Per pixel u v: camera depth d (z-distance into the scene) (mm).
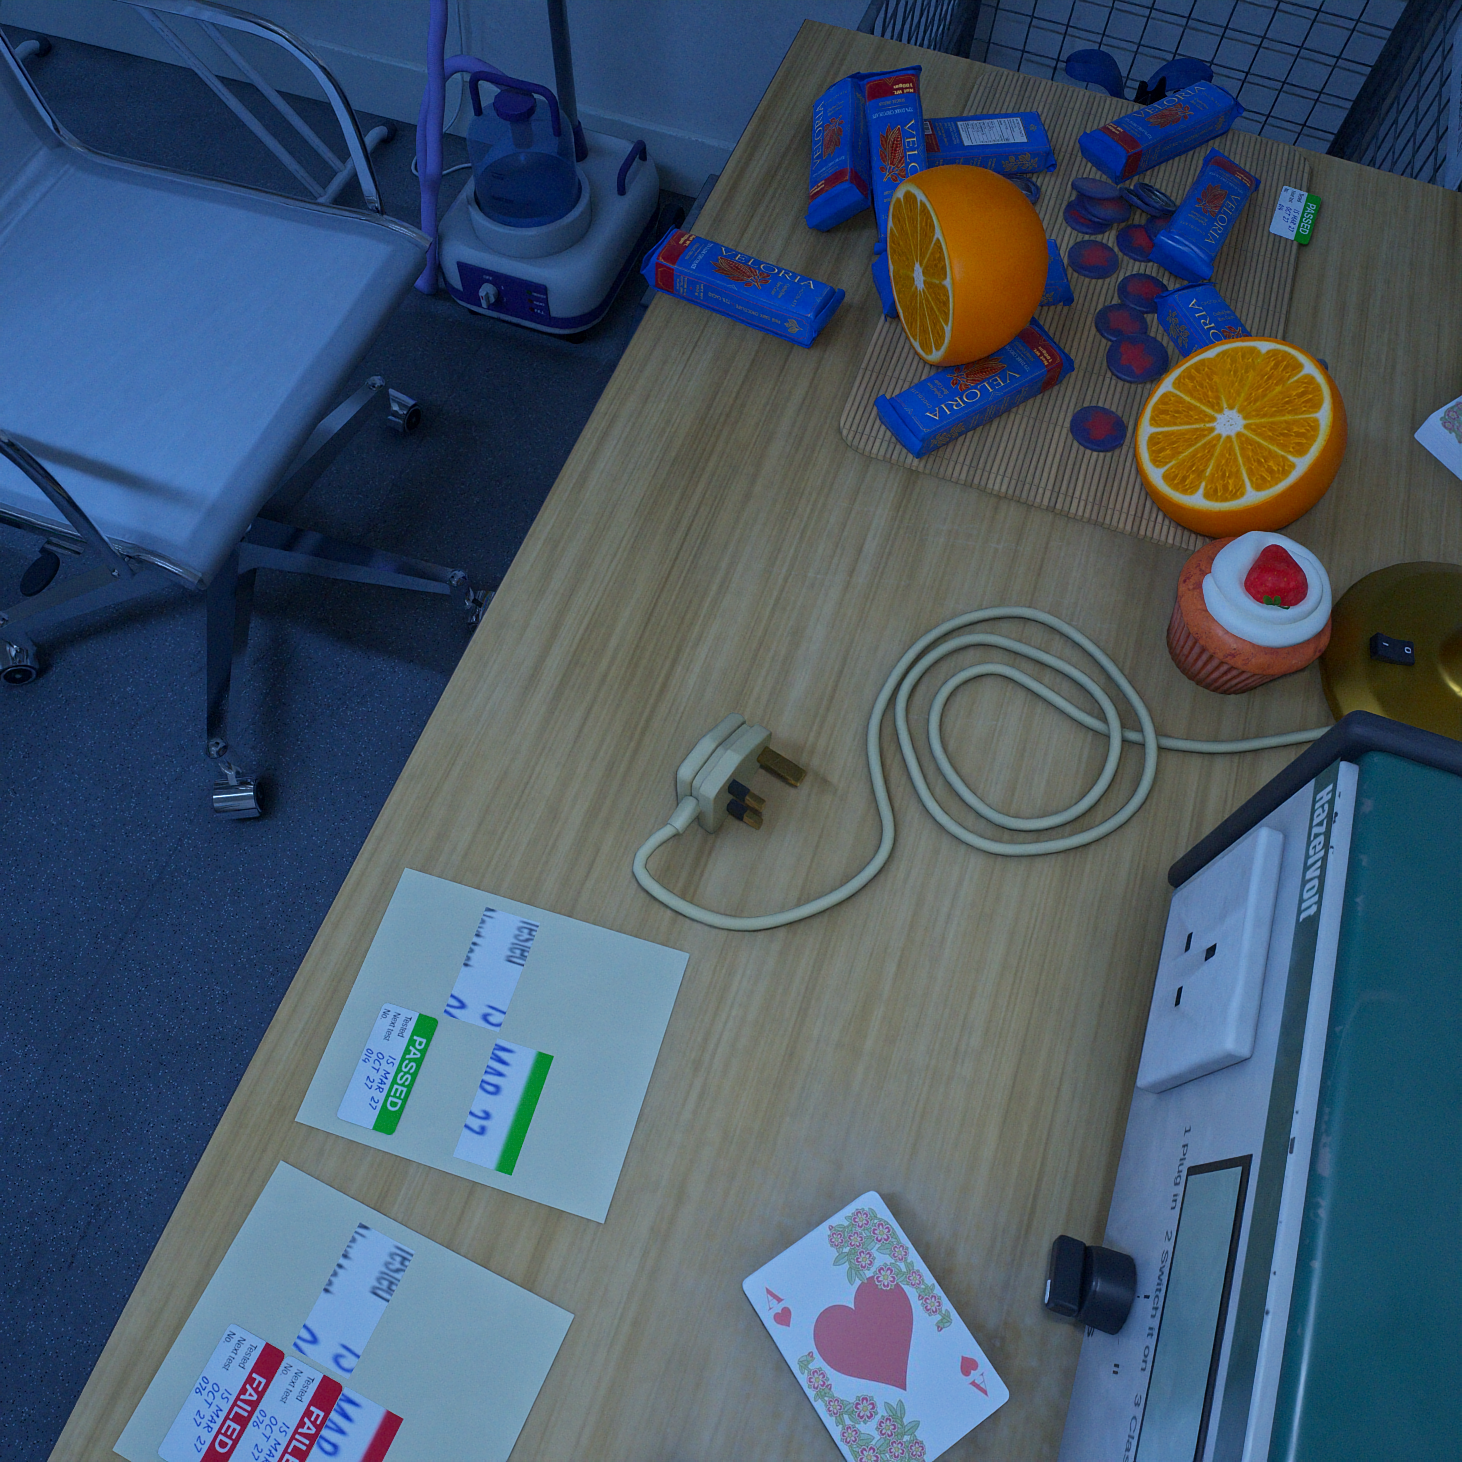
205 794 1476
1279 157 735
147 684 1543
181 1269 435
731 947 498
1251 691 563
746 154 723
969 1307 438
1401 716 535
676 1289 438
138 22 2052
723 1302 437
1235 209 672
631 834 519
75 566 1622
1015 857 520
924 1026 486
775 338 654
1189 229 648
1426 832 352
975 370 612
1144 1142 432
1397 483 624
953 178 549
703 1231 448
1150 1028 441
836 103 701
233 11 1065
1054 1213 454
